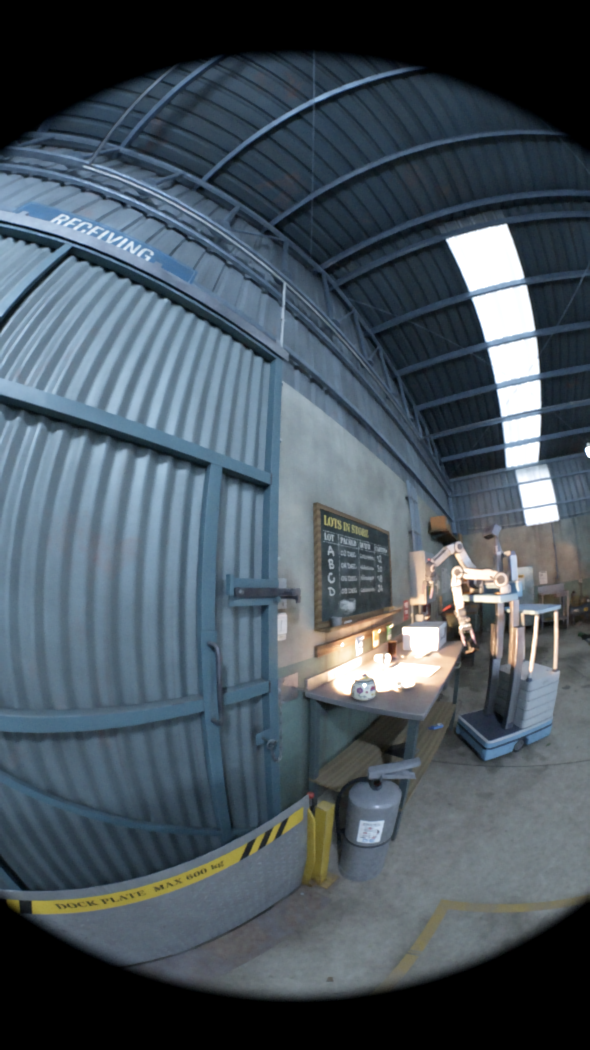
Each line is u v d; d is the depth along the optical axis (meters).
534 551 5.046
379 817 0.547
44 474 0.516
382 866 0.482
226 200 1.314
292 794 1.007
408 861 0.494
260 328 1.483
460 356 3.562
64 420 0.553
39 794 0.233
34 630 0.437
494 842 0.409
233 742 0.814
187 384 0.908
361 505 1.991
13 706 0.323
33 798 0.226
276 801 0.816
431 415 5.043
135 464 0.749
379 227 1.875
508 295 2.184
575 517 4.354
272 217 1.737
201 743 0.716
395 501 2.637
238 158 0.844
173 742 0.656
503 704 1.445
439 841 0.571
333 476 1.734
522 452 5.246
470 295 2.403
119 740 0.519
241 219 1.634
